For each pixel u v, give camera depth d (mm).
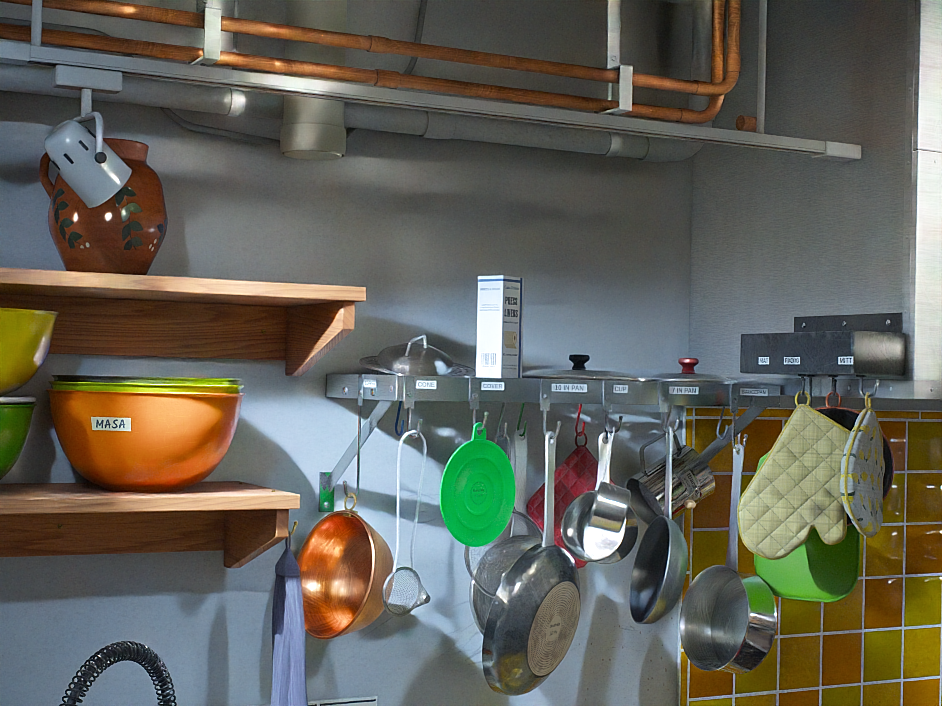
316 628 2421
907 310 2399
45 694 2370
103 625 2412
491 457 2385
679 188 2929
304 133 2315
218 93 2316
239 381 2518
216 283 2200
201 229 2488
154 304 2430
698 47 2743
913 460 3190
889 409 3173
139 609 2439
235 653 2513
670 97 2919
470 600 2584
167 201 2462
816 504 2456
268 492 2284
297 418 2565
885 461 2497
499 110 2158
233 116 2352
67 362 2387
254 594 2528
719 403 2597
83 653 2397
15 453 2146
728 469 2967
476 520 2361
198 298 2344
